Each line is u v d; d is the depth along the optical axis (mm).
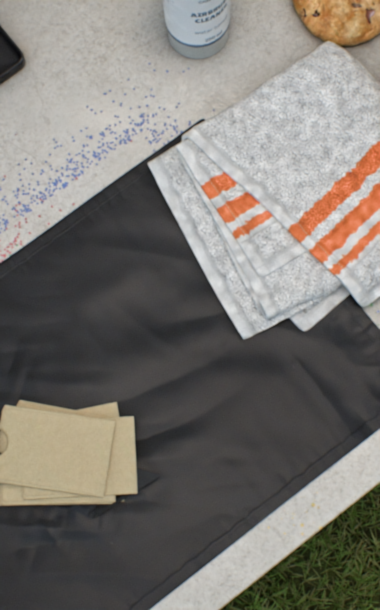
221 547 899
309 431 920
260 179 945
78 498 899
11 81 1008
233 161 949
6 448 904
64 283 957
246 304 939
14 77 1009
